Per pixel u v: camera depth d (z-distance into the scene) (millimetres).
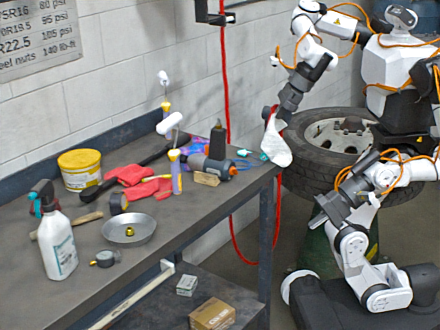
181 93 2278
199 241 2732
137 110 2088
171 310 2148
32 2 1555
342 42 3497
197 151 1880
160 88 2160
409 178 1452
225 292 2237
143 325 2073
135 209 1583
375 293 2025
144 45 2013
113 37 1874
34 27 1590
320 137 2332
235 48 2508
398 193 2091
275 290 2570
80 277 1296
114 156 1930
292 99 1688
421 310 2113
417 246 2833
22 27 1555
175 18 2109
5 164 1657
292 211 3224
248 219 3097
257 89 2774
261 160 1850
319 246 2551
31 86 1653
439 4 3101
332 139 2266
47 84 1702
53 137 1787
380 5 3222
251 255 2838
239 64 2573
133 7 1907
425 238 2897
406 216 3114
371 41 1676
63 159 1696
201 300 2197
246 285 2615
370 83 1681
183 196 1643
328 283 2340
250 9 2516
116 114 2000
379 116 1683
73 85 1792
